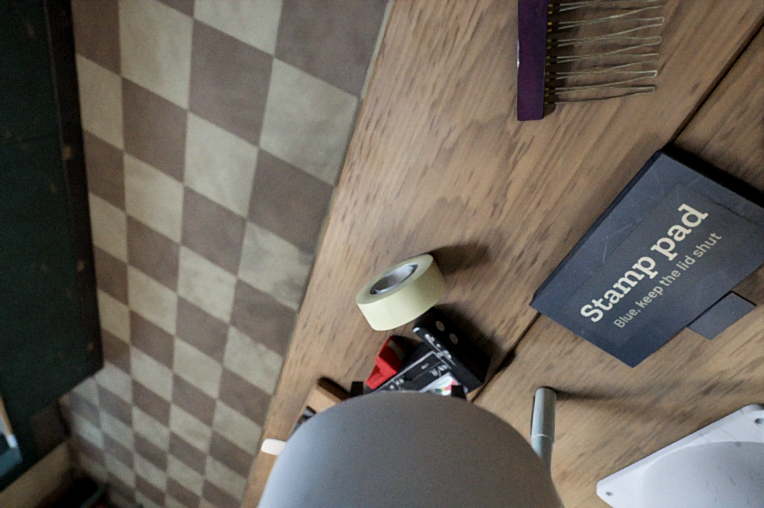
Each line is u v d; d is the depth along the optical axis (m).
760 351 0.227
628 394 0.269
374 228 0.283
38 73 1.481
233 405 2.256
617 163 0.212
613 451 0.293
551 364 0.280
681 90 0.189
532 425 0.275
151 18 1.368
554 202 0.232
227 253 1.737
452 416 0.103
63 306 2.095
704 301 0.213
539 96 0.202
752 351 0.229
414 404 0.106
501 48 0.208
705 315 0.216
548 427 0.260
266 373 2.014
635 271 0.219
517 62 0.196
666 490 0.255
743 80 0.180
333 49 1.193
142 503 3.482
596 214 0.227
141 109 1.559
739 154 0.192
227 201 1.606
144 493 3.359
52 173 1.706
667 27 0.181
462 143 0.236
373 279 0.284
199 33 1.328
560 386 0.285
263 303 1.794
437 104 0.232
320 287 0.327
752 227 0.191
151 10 1.355
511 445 0.100
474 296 0.278
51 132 1.622
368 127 0.253
